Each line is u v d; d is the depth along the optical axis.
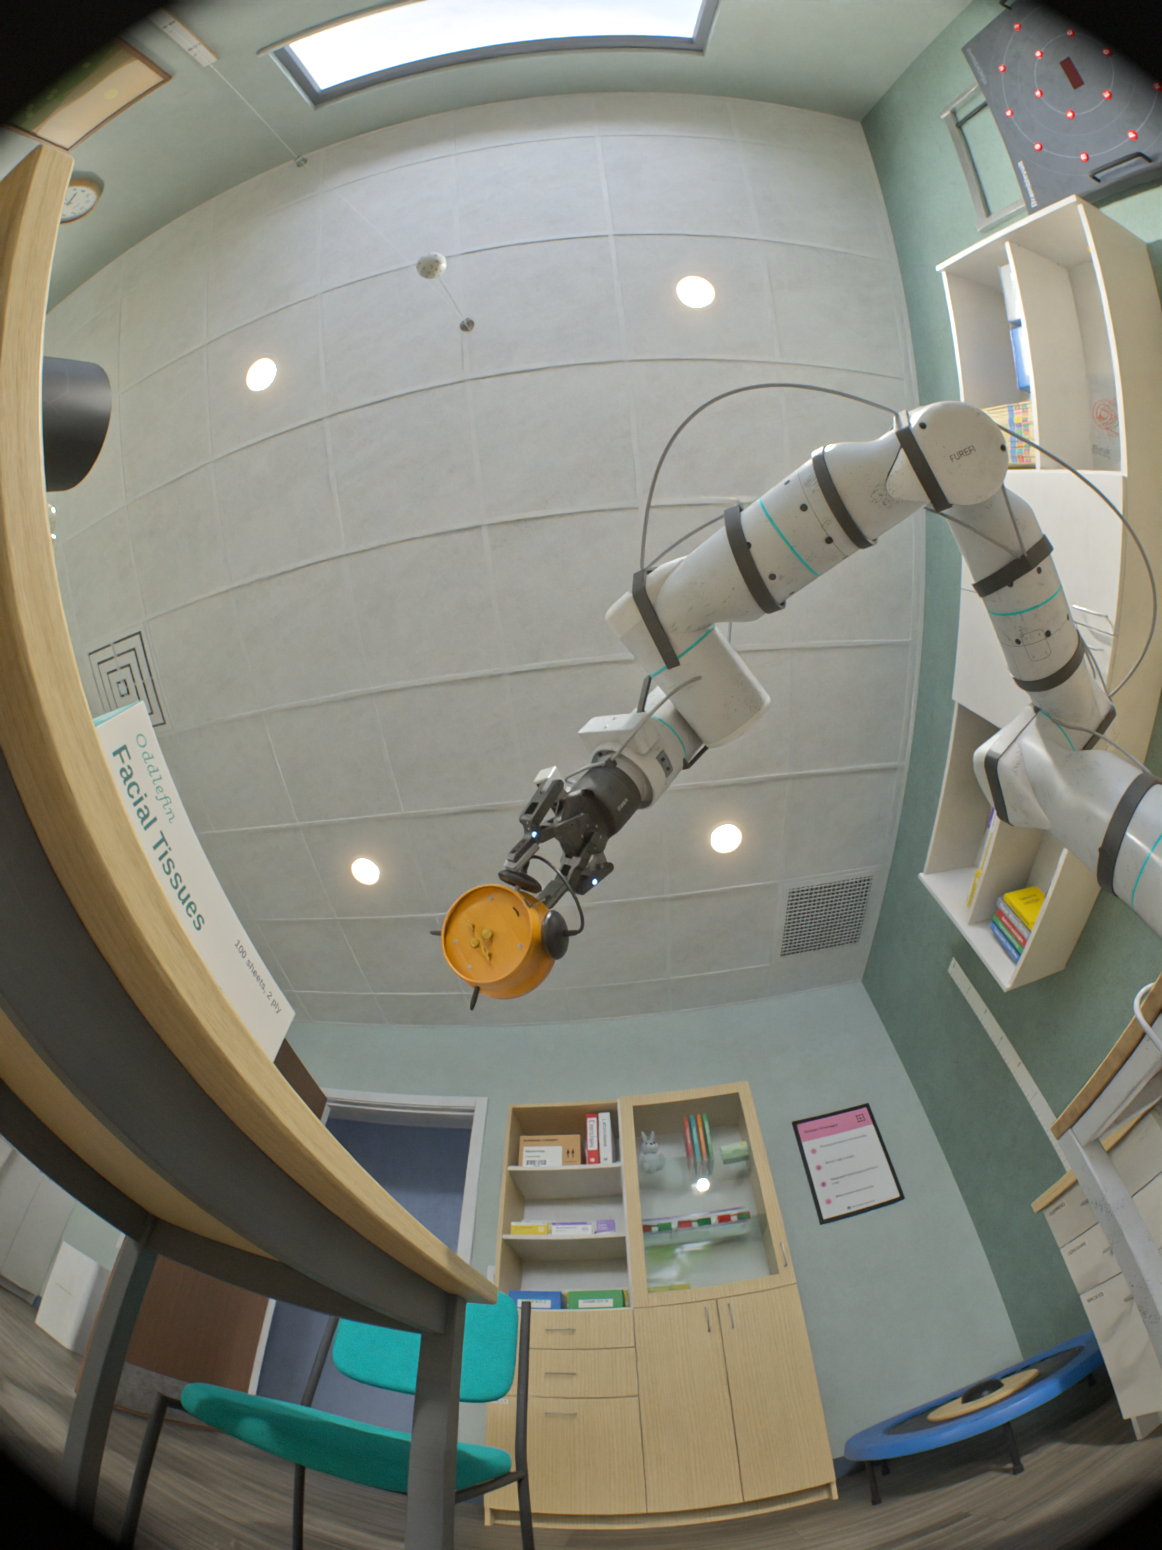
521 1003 3.038
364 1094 2.635
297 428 1.637
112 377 1.309
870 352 1.564
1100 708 0.466
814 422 1.729
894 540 1.946
